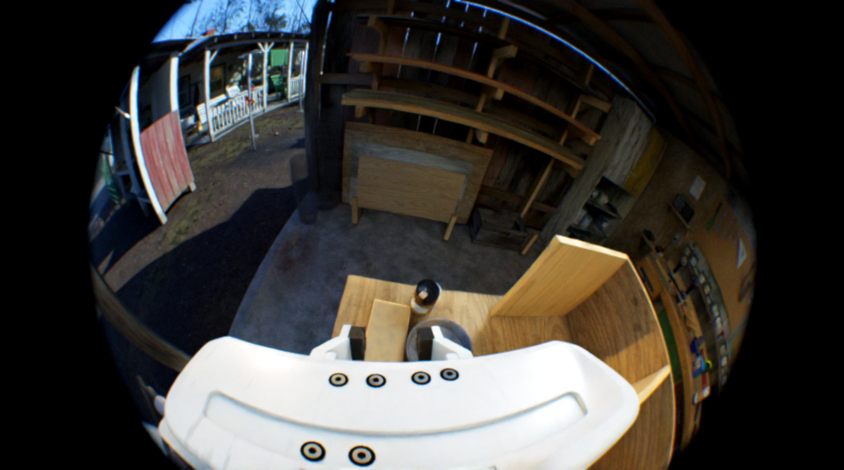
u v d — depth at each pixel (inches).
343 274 56.26
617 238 70.81
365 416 2.01
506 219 81.39
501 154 68.45
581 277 16.20
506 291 63.68
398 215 78.51
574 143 59.40
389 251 65.65
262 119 142.49
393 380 2.78
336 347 3.93
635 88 34.93
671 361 19.04
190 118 87.42
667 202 38.94
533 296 18.25
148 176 27.40
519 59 43.73
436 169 66.11
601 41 24.05
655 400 5.40
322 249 60.39
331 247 61.72
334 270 56.43
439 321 18.51
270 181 78.59
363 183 69.37
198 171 73.83
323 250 60.23
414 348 16.99
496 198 81.97
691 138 21.27
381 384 2.65
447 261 67.69
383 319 18.05
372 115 53.44
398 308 19.15
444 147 62.28
